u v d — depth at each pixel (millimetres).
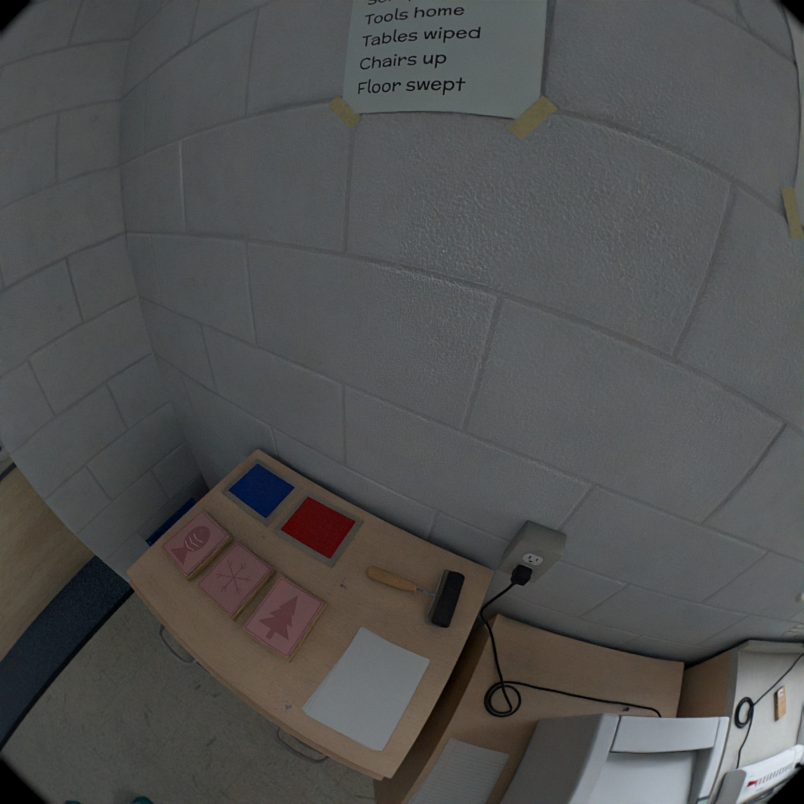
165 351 809
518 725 435
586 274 277
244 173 384
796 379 186
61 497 624
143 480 954
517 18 155
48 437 567
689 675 457
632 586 455
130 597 998
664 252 226
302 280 442
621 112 176
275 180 371
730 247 185
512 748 390
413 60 221
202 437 983
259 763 603
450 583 511
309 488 675
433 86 232
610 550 435
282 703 332
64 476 633
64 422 616
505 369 374
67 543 898
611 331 295
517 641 603
